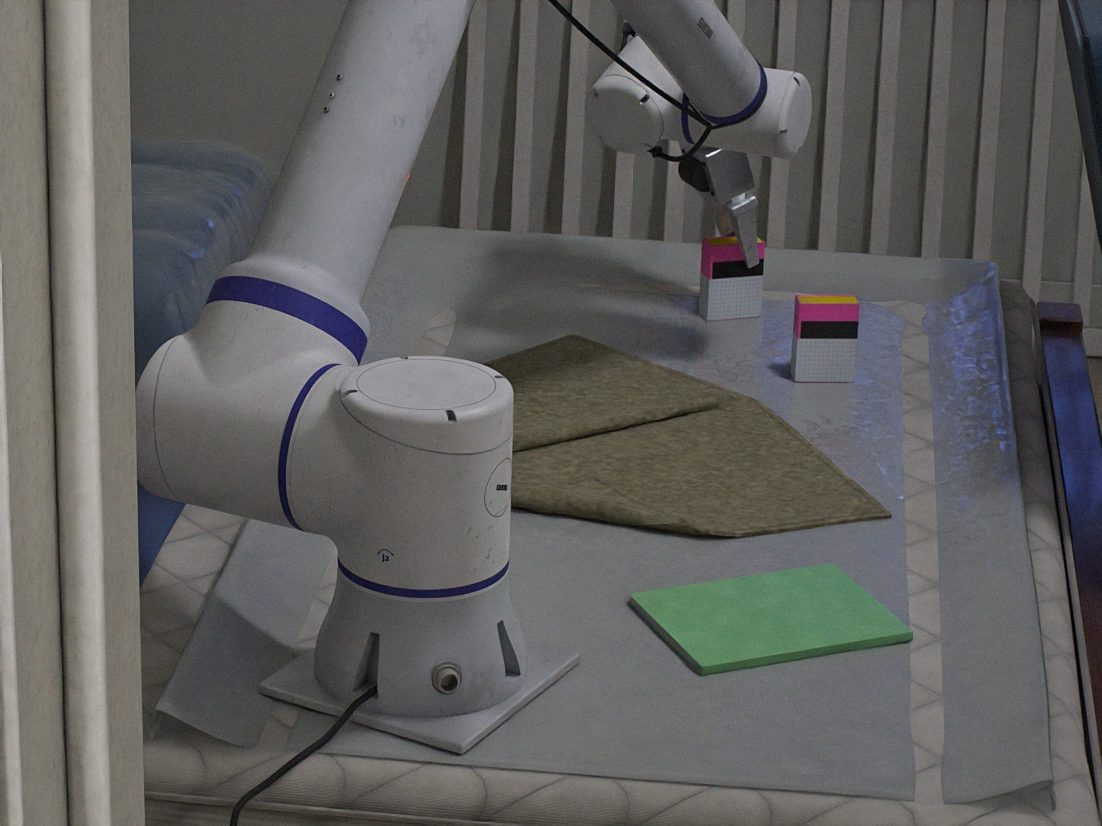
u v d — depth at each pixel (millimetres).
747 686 2770
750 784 2592
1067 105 5099
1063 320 3919
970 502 3174
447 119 5310
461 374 2702
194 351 2775
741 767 2621
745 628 2859
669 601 2916
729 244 3671
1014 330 3685
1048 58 5025
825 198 5124
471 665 2686
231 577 2997
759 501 3162
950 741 2663
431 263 3911
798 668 2804
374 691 2691
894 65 5073
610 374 3515
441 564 2656
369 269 2837
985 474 3246
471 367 2719
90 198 666
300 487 2687
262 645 2852
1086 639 3046
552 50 5232
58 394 684
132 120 5417
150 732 2684
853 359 3492
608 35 5205
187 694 2755
